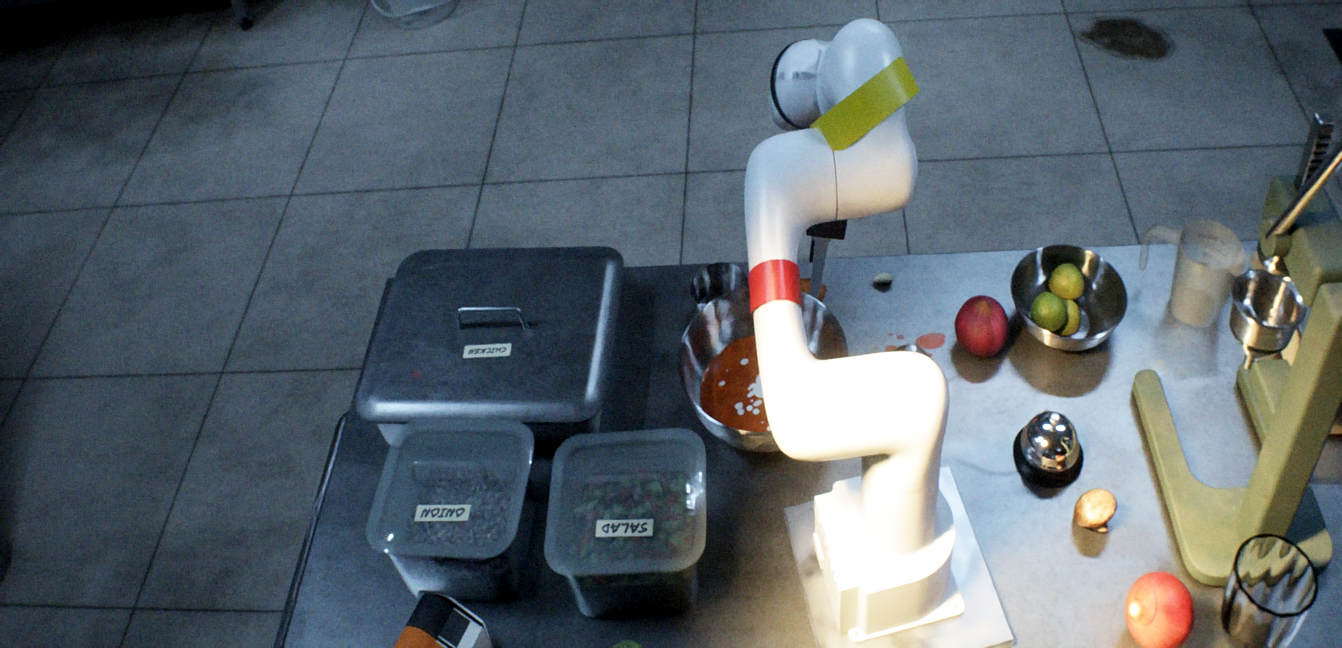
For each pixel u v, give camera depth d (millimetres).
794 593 1218
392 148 3306
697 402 1356
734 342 1419
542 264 1487
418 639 1146
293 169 3293
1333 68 3116
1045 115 3102
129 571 2421
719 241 2907
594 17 3643
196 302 2964
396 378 1383
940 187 2955
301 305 2914
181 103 3589
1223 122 3011
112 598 2379
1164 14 3356
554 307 1434
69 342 2916
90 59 3839
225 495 2534
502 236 3005
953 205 2905
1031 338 1414
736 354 1406
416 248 3010
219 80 3650
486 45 3605
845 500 1183
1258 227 2743
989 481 1284
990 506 1262
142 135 3497
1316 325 979
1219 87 3109
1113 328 1343
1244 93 3081
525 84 3443
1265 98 3059
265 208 3190
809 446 1013
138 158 3419
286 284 2972
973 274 1495
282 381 2746
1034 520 1244
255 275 3009
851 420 1003
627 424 1392
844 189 1061
